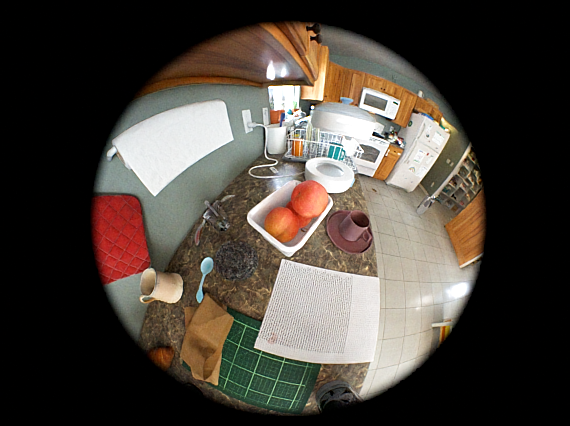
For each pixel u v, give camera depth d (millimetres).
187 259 258
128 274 108
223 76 192
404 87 801
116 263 81
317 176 385
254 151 597
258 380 101
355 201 409
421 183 2247
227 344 146
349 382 87
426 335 420
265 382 99
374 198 1794
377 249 1200
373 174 2095
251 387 86
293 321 188
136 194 137
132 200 125
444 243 1135
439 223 1439
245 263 210
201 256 268
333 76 1036
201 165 308
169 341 112
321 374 111
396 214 1566
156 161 116
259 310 201
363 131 226
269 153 683
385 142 1512
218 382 80
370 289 219
